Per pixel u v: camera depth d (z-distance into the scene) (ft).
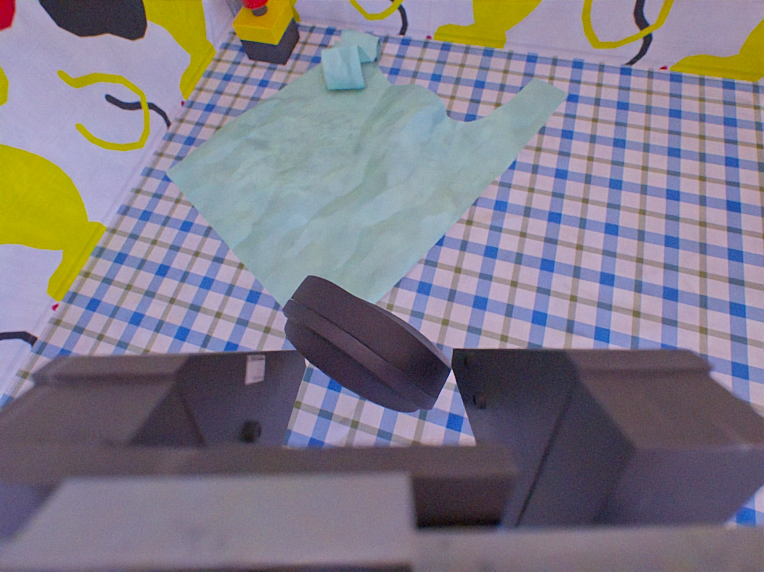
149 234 1.340
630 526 0.173
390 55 1.576
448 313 1.137
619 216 1.208
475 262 1.192
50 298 1.230
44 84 1.055
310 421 1.054
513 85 1.455
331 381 1.091
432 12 1.476
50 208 1.157
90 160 1.241
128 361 0.181
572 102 1.399
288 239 1.262
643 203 1.218
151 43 1.350
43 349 1.207
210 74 1.627
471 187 1.279
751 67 1.320
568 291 1.130
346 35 1.475
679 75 1.403
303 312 0.411
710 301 1.083
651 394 0.168
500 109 1.329
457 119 1.416
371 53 1.462
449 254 1.210
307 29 1.683
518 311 1.121
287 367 0.388
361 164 1.341
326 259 1.220
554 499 0.205
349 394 1.073
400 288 1.180
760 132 1.281
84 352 1.191
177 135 1.509
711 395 0.167
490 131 1.315
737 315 1.062
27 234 1.112
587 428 0.172
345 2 1.546
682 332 1.058
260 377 0.297
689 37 1.288
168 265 1.285
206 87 1.599
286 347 1.140
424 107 1.301
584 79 1.436
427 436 1.014
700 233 1.163
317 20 1.670
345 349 0.374
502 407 0.287
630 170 1.269
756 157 1.246
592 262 1.158
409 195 1.228
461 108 1.434
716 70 1.365
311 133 1.413
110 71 1.230
